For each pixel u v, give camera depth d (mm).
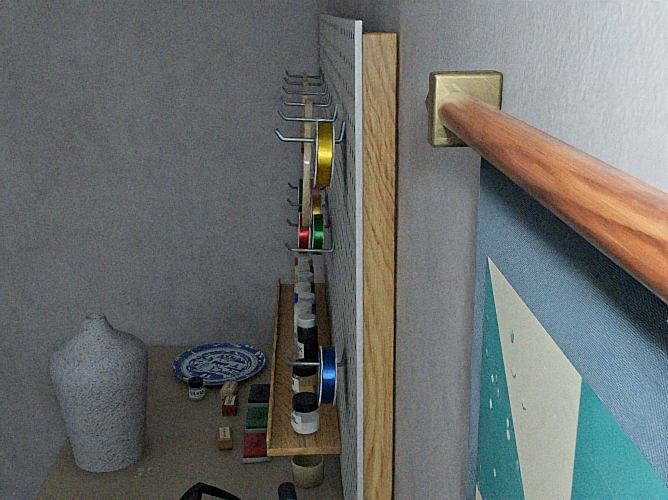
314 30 2017
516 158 198
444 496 468
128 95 2046
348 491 898
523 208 236
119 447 1604
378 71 620
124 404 1574
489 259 279
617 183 147
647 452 154
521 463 245
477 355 305
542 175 178
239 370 2044
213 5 1987
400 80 617
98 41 2001
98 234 2158
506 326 258
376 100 627
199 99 2057
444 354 455
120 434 1593
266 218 2166
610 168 159
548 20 250
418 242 545
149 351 2184
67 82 2029
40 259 2172
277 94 2063
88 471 1621
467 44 370
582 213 151
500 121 229
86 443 1587
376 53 616
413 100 550
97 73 2025
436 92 304
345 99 745
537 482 228
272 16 2002
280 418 1130
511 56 295
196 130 2082
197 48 2017
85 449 1595
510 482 259
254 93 2059
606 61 204
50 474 1613
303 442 1066
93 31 1993
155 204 2139
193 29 2003
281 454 1055
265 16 2001
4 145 2071
